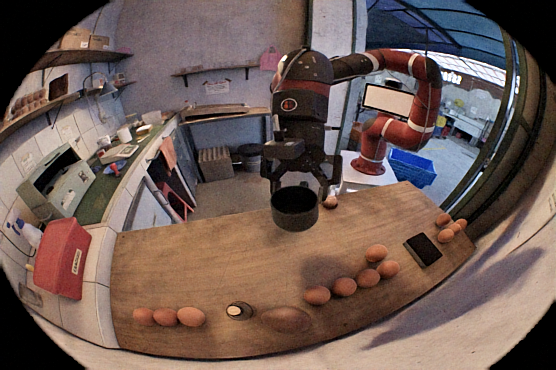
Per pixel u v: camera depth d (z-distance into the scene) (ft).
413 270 1.012
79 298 0.448
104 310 0.531
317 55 0.684
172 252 1.118
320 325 0.750
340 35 2.964
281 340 0.666
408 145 2.054
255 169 6.193
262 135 6.199
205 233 1.288
